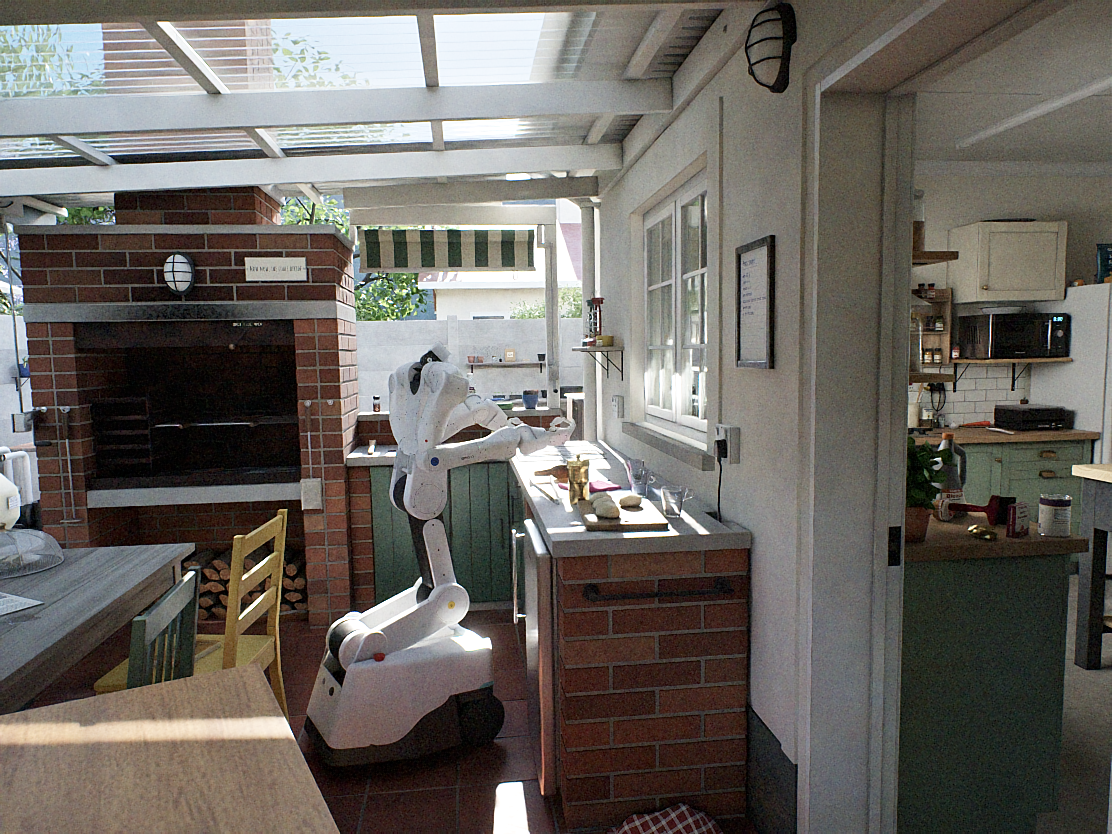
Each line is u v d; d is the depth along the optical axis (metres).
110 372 4.155
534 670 2.507
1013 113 3.870
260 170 3.510
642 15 2.364
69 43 2.304
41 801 1.143
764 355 2.119
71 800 1.144
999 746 2.137
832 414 1.844
